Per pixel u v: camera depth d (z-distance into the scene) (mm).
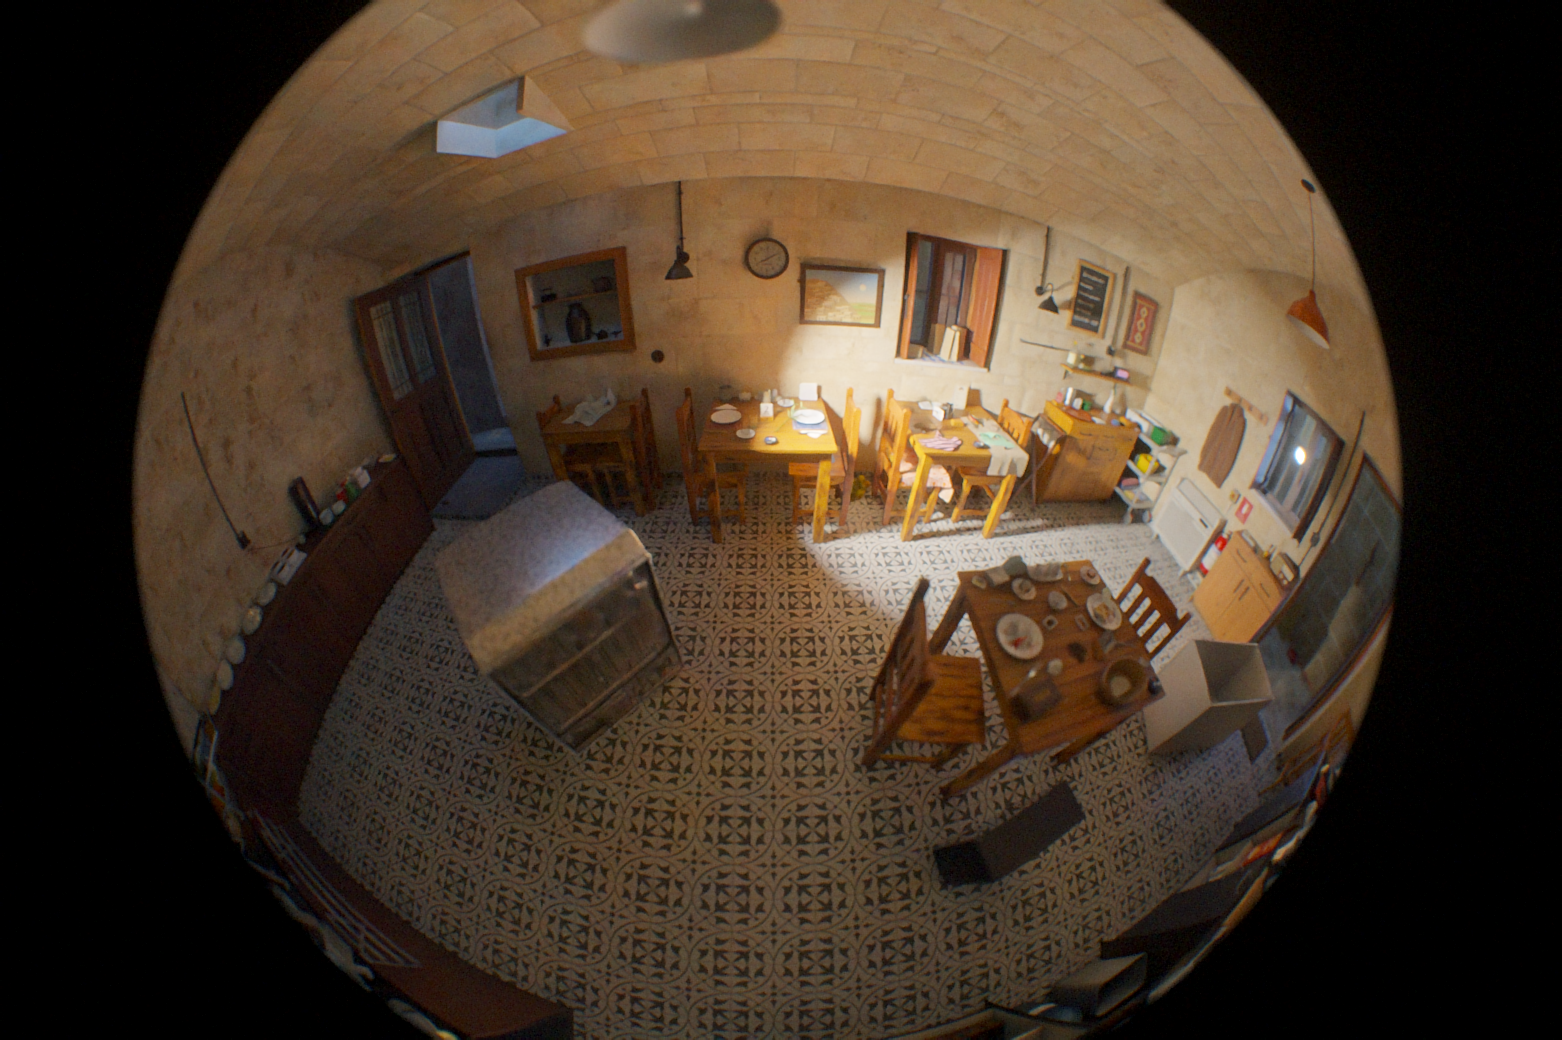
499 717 1550
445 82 495
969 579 1426
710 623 2166
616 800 1315
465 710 1531
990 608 1302
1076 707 915
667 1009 481
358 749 1065
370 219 1182
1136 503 2646
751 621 2182
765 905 963
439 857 804
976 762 1419
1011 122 1061
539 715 1185
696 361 2719
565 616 1155
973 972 529
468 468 3404
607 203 1980
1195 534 1971
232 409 620
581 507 1457
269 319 790
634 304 2443
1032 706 909
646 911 897
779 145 1632
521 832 1081
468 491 3064
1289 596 854
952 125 1245
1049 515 2907
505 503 2963
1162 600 1085
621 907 893
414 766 1158
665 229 2132
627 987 549
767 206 2058
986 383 2767
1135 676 914
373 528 1935
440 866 764
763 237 2188
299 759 676
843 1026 412
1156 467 2628
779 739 1614
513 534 1319
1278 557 985
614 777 1407
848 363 2725
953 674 1400
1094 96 568
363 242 1372
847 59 894
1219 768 766
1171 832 662
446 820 990
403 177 1002
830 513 2786
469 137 988
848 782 1425
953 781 1251
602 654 1384
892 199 1988
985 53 630
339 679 1365
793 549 2656
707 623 2166
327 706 1162
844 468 2726
